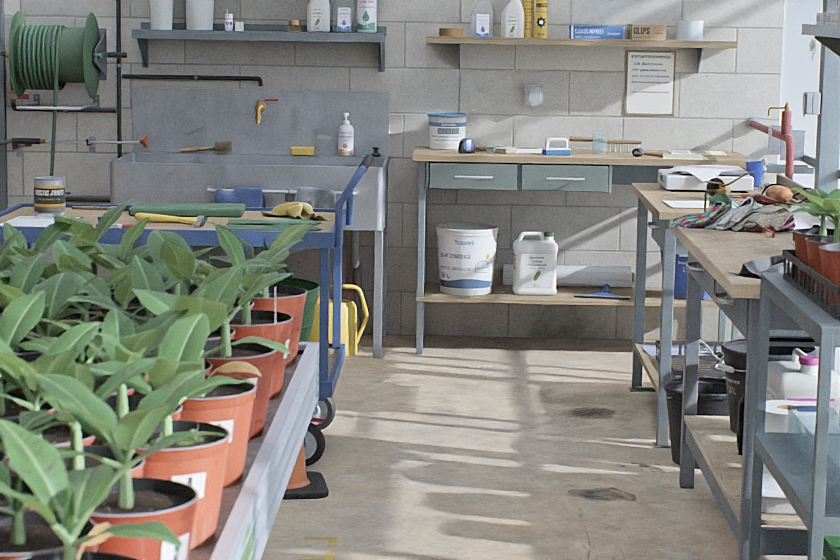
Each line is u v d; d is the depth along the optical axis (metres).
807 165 7.716
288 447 3.485
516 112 8.514
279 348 2.968
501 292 8.351
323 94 8.503
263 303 3.959
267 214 6.508
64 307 3.206
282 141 8.539
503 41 8.268
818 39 5.747
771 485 5.030
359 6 8.297
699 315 5.917
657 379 6.758
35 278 3.406
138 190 7.995
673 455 6.333
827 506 3.878
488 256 8.248
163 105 8.525
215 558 2.553
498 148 8.176
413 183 8.573
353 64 8.496
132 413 2.274
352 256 8.265
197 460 2.638
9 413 2.888
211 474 2.666
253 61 8.503
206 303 2.906
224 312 2.955
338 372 6.380
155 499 2.408
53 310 3.242
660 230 6.638
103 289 3.404
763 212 5.657
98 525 2.083
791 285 4.290
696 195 6.993
